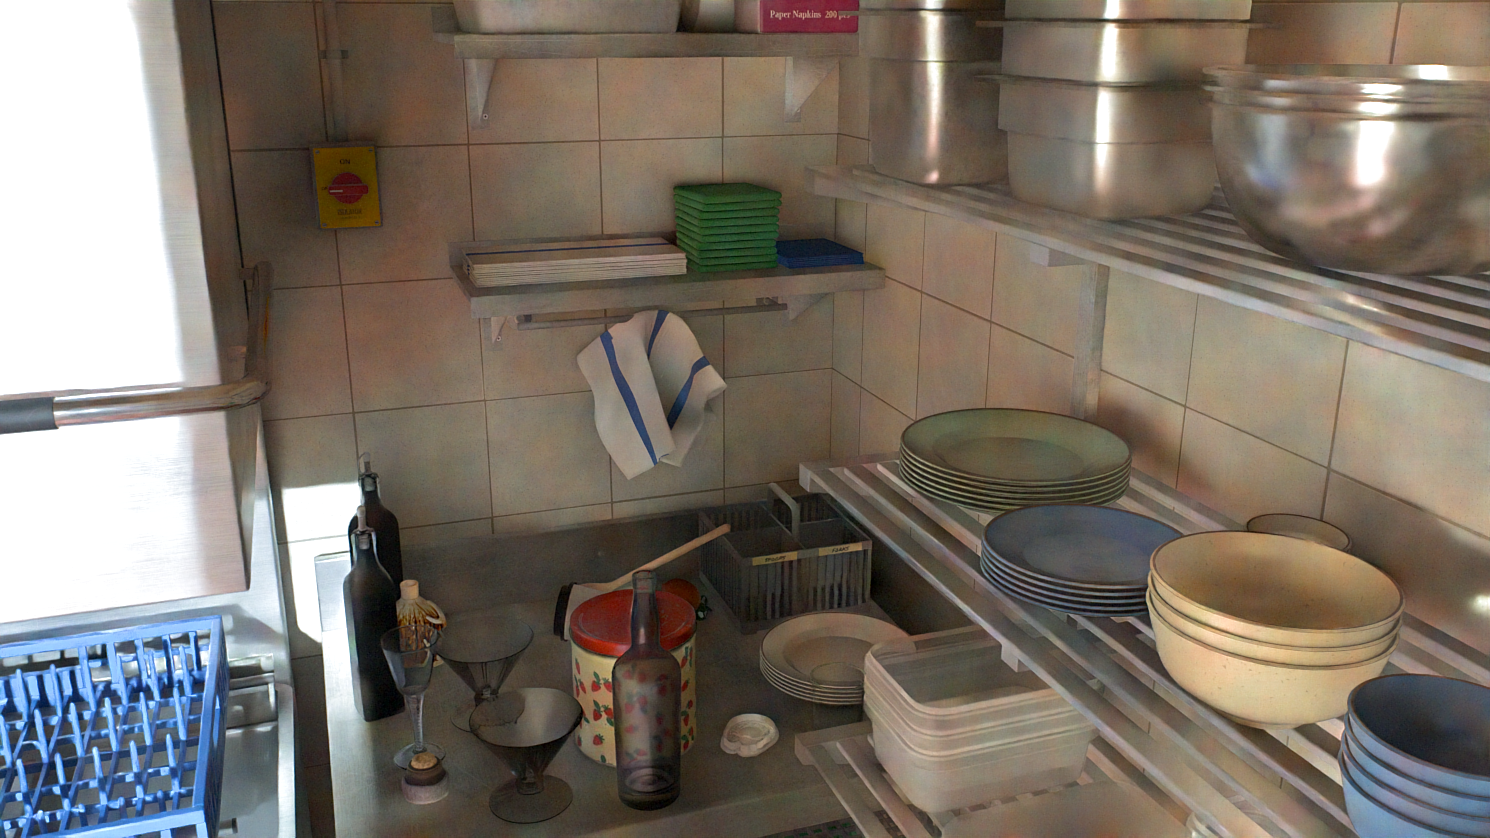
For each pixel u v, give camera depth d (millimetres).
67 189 1084
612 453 2016
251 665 1861
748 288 1841
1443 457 1016
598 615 1655
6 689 1734
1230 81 768
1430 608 1043
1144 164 924
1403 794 677
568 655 1910
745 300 2105
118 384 1142
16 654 1725
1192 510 1252
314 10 1759
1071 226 922
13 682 1735
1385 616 854
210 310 1151
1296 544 933
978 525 1211
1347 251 738
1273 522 1095
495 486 2051
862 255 1945
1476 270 738
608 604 1686
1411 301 691
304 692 2041
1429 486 1032
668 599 1699
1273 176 744
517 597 2077
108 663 1773
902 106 1121
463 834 1493
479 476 2036
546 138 1918
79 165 1082
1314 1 1095
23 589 1165
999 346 1656
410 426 1975
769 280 1848
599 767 1627
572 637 1620
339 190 1754
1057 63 932
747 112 2013
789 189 2075
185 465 1183
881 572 2045
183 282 1136
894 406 1976
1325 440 1134
